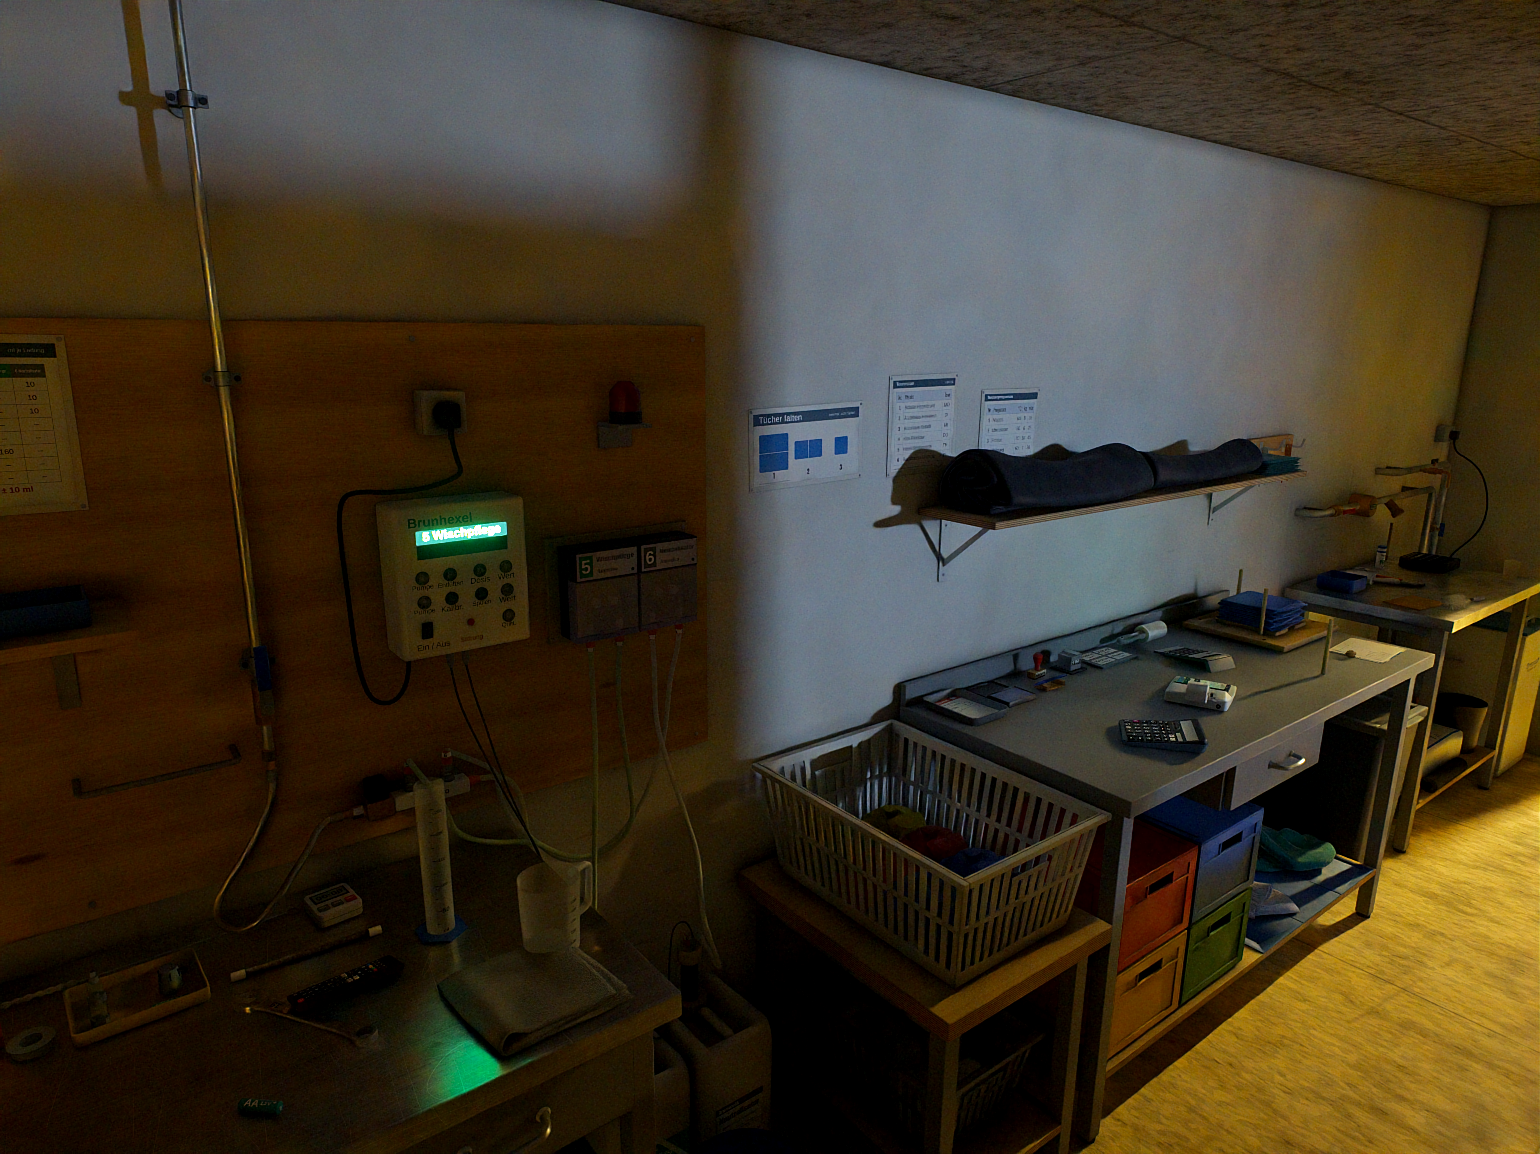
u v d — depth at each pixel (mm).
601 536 1827
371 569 1591
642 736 1989
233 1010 1345
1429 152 2952
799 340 2053
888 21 1753
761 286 1968
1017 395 2515
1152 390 2889
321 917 1522
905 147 2124
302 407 1480
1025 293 2459
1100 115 2490
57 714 1367
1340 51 1915
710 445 1969
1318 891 2922
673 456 1900
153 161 1323
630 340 1793
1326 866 3060
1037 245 2450
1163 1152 2212
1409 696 2925
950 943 1892
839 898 2063
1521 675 4013
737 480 2028
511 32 1574
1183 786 2091
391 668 1644
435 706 1705
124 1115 1165
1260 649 2931
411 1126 1166
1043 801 2067
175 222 1352
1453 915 3128
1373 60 1975
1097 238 2590
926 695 2494
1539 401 4144
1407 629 3377
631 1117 1422
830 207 2033
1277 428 3405
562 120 1653
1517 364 4185
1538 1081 2432
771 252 1966
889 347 2213
